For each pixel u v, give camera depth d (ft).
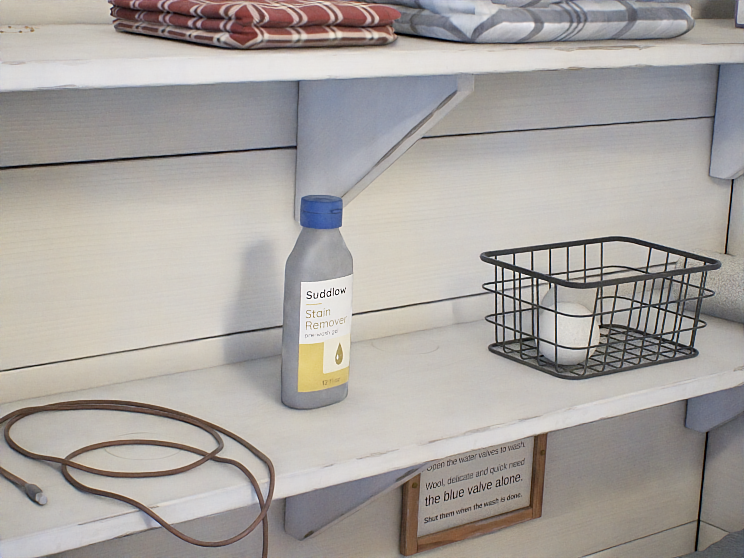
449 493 6.110
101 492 4.011
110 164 4.850
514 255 5.653
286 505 5.586
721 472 7.114
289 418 4.741
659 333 5.459
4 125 4.594
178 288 5.112
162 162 4.970
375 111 4.919
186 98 4.977
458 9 4.502
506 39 4.609
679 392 5.316
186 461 4.331
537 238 6.156
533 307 5.740
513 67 4.488
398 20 4.694
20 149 4.643
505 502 6.332
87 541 3.893
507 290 6.124
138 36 4.305
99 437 4.496
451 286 5.909
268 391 5.001
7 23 4.531
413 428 4.699
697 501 7.225
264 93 5.167
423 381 5.184
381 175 5.568
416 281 5.788
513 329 5.432
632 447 6.829
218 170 5.114
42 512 3.922
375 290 5.667
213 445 4.471
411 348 5.579
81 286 4.876
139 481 4.164
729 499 7.095
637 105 6.368
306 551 5.726
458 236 5.877
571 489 6.623
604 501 6.784
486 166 5.893
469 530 6.196
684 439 7.059
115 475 4.178
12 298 4.731
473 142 5.823
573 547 6.715
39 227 4.739
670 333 5.489
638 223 6.530
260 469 4.294
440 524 6.115
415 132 4.794
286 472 4.280
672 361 5.551
